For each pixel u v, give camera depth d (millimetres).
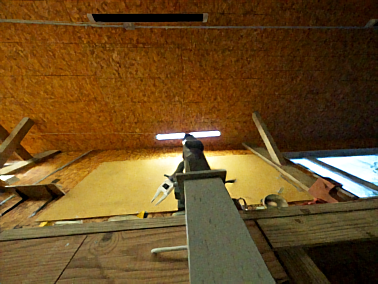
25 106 1691
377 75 1826
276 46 1524
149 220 409
